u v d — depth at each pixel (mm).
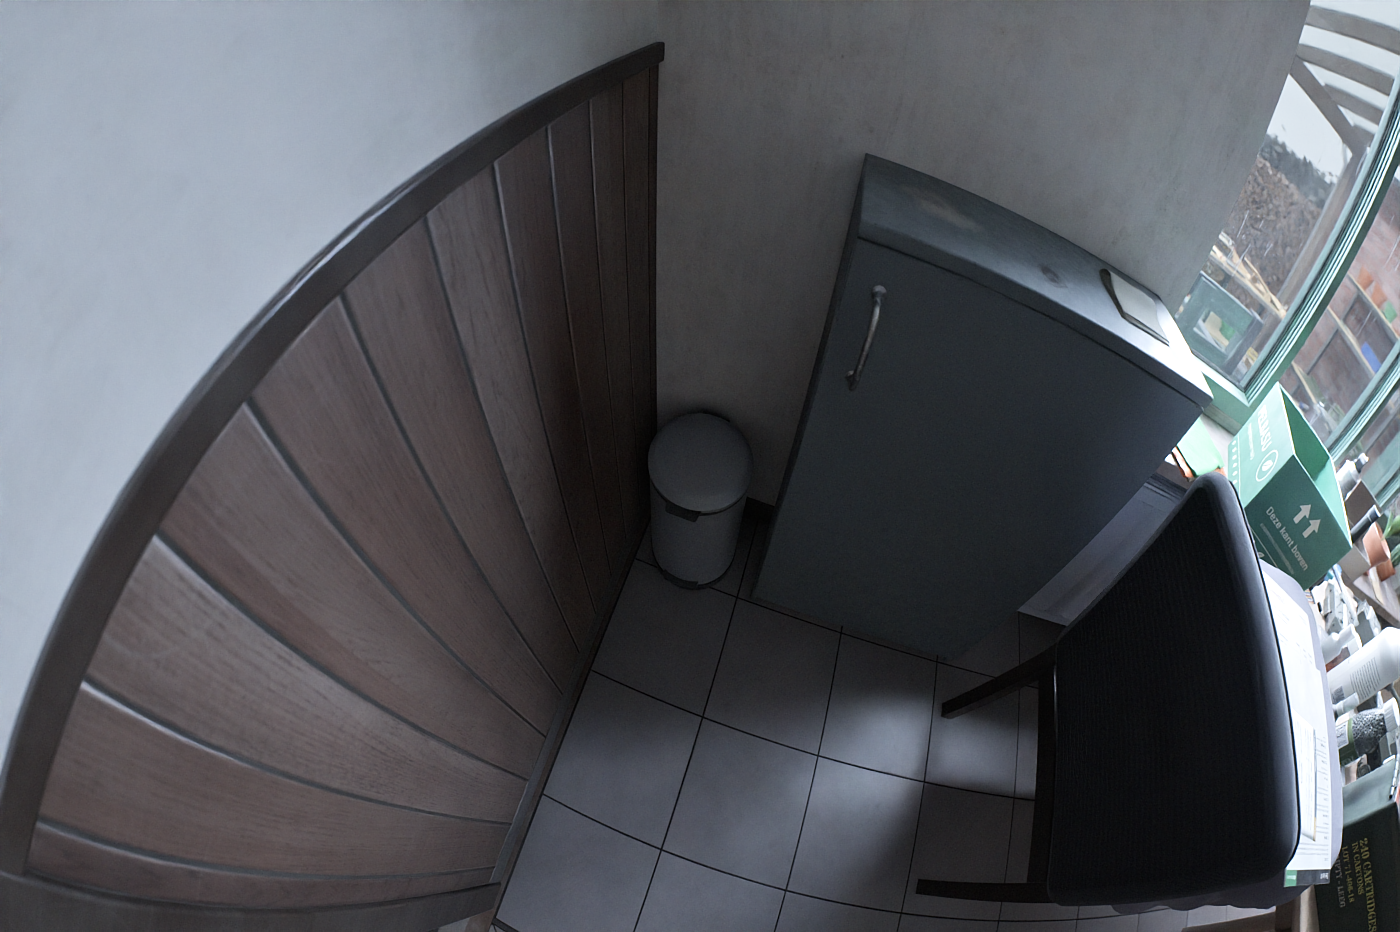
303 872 272
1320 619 402
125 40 63
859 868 871
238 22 122
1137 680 451
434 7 253
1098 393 504
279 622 262
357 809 361
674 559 1169
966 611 940
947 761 1009
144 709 137
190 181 136
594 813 926
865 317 584
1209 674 311
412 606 437
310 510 285
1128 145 449
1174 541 434
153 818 126
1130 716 443
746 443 1082
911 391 632
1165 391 448
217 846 178
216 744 195
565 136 490
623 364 902
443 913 550
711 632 1197
